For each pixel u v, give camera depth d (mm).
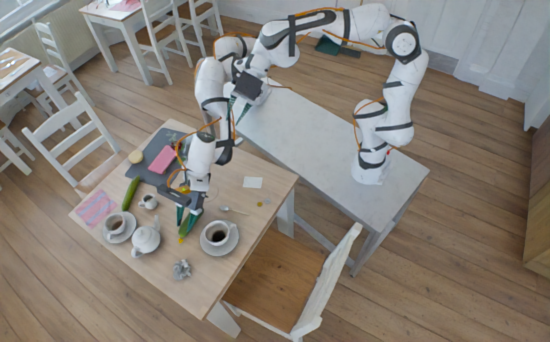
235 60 1211
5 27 2481
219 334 1611
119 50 3510
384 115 1099
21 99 2918
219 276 1062
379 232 1234
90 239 1996
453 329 1546
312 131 1600
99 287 1791
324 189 1374
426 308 1627
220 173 1341
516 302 1592
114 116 2762
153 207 1223
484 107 2592
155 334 1619
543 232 1626
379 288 1716
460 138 2379
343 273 1782
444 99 2673
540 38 2163
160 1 2440
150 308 1708
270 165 1354
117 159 1819
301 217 2023
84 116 2794
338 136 1568
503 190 2068
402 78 984
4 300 1733
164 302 1727
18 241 2001
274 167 1346
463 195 2056
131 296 1754
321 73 2980
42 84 2203
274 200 1241
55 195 2239
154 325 1649
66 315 1685
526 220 1902
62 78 2474
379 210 1294
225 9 3777
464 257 1788
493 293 1639
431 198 2065
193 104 2792
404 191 1345
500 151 2277
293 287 1310
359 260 1559
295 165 1467
